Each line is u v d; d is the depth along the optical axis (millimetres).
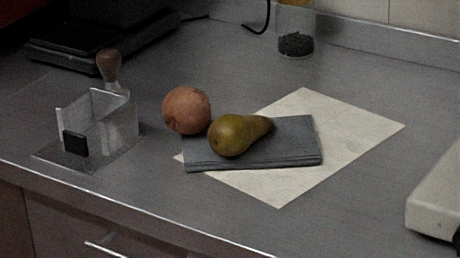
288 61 1645
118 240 1342
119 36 1661
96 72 1612
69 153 1396
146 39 1706
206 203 1265
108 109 1436
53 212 1404
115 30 1677
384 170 1314
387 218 1211
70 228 1398
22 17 1721
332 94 1526
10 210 1471
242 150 1321
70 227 1397
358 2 1633
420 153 1349
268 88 1557
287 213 1234
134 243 1324
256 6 1755
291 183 1296
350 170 1319
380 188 1274
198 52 1698
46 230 1438
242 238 1190
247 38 1742
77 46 1646
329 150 1369
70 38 1679
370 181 1291
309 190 1280
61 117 1403
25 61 1706
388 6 1602
